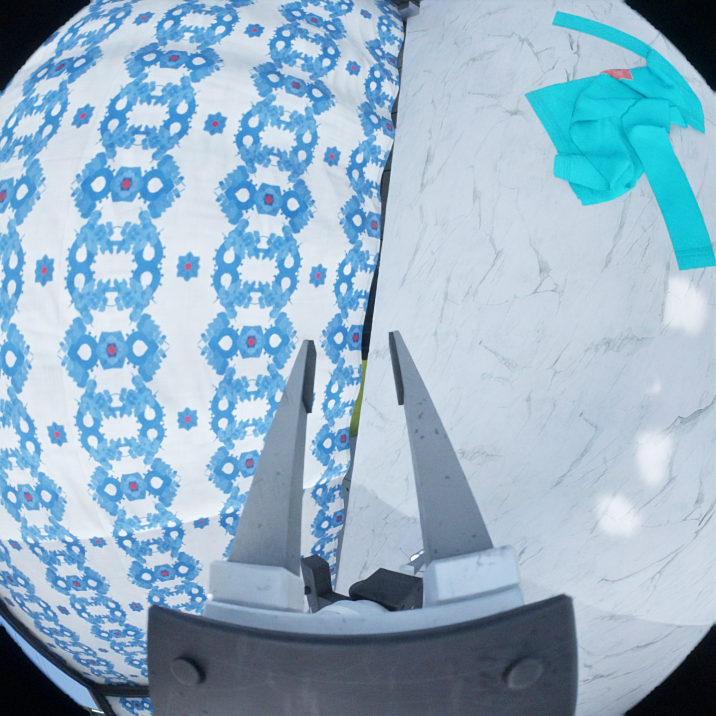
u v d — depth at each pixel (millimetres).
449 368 459
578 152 267
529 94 289
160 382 357
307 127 391
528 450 369
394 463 549
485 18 275
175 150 286
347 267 515
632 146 198
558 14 160
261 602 54
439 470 80
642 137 178
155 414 356
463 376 442
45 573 210
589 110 220
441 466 81
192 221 332
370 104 453
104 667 237
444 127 412
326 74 377
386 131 475
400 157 487
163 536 399
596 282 290
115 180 247
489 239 392
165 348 359
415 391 103
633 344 261
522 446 376
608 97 193
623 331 270
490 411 412
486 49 308
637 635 157
